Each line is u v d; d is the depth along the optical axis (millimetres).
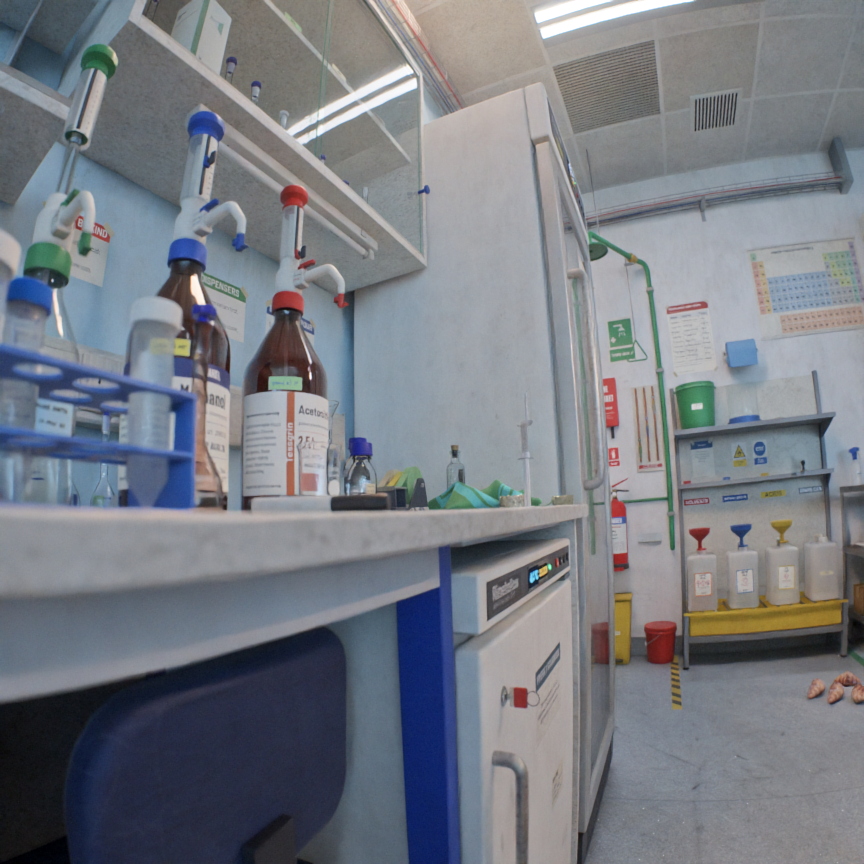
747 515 2700
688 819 1201
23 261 626
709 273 2935
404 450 1362
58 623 166
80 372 217
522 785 530
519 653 679
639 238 3173
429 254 1386
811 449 2542
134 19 500
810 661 2183
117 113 653
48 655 159
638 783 1470
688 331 2978
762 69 2045
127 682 717
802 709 1686
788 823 1023
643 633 2937
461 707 549
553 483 1166
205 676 297
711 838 1081
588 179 3216
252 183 918
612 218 3190
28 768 511
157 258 901
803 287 2632
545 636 824
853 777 1094
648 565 2971
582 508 1015
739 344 2686
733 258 2864
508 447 1226
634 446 3086
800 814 1039
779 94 2184
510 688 600
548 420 1186
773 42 1849
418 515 348
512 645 652
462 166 1365
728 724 1754
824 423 2442
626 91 2388
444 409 1317
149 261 882
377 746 595
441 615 510
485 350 1279
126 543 147
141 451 250
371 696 605
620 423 3142
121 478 468
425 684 509
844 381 2476
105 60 412
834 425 2492
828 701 1645
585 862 1109
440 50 2154
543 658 803
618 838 1189
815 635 2422
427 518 359
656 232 3120
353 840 598
